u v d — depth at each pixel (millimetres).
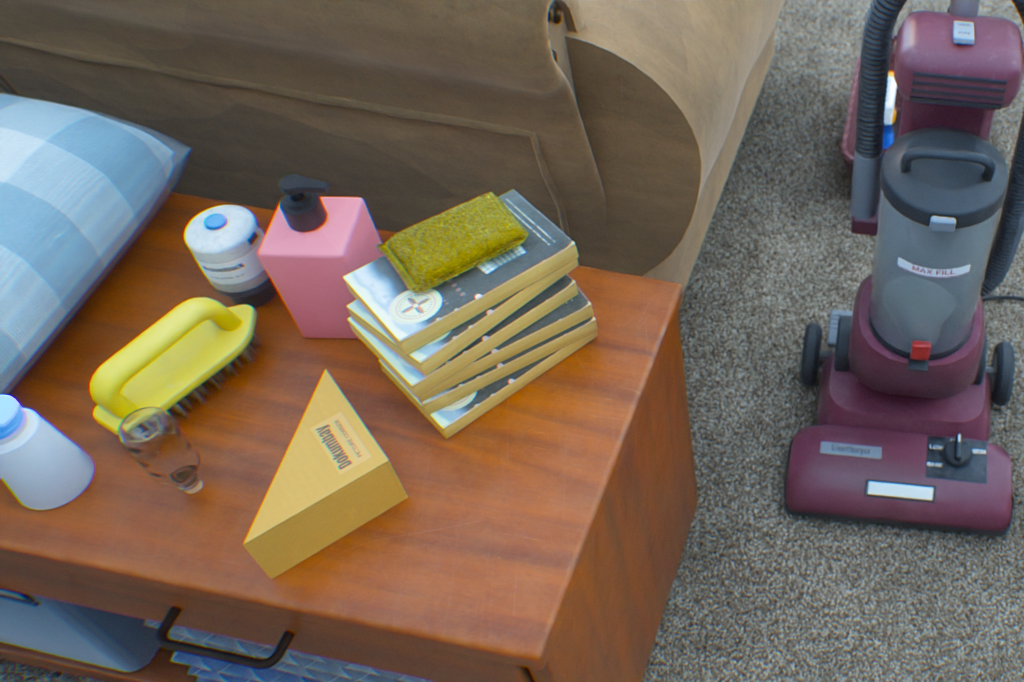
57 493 934
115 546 923
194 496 957
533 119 1131
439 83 1113
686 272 1702
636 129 1162
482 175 1240
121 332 1067
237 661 945
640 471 1141
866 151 1350
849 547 1531
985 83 1142
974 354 1418
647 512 1207
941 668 1426
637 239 1301
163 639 953
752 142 2064
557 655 958
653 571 1294
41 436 905
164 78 1198
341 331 1063
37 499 929
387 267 978
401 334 917
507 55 1020
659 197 1237
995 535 1554
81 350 1050
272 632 977
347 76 1134
